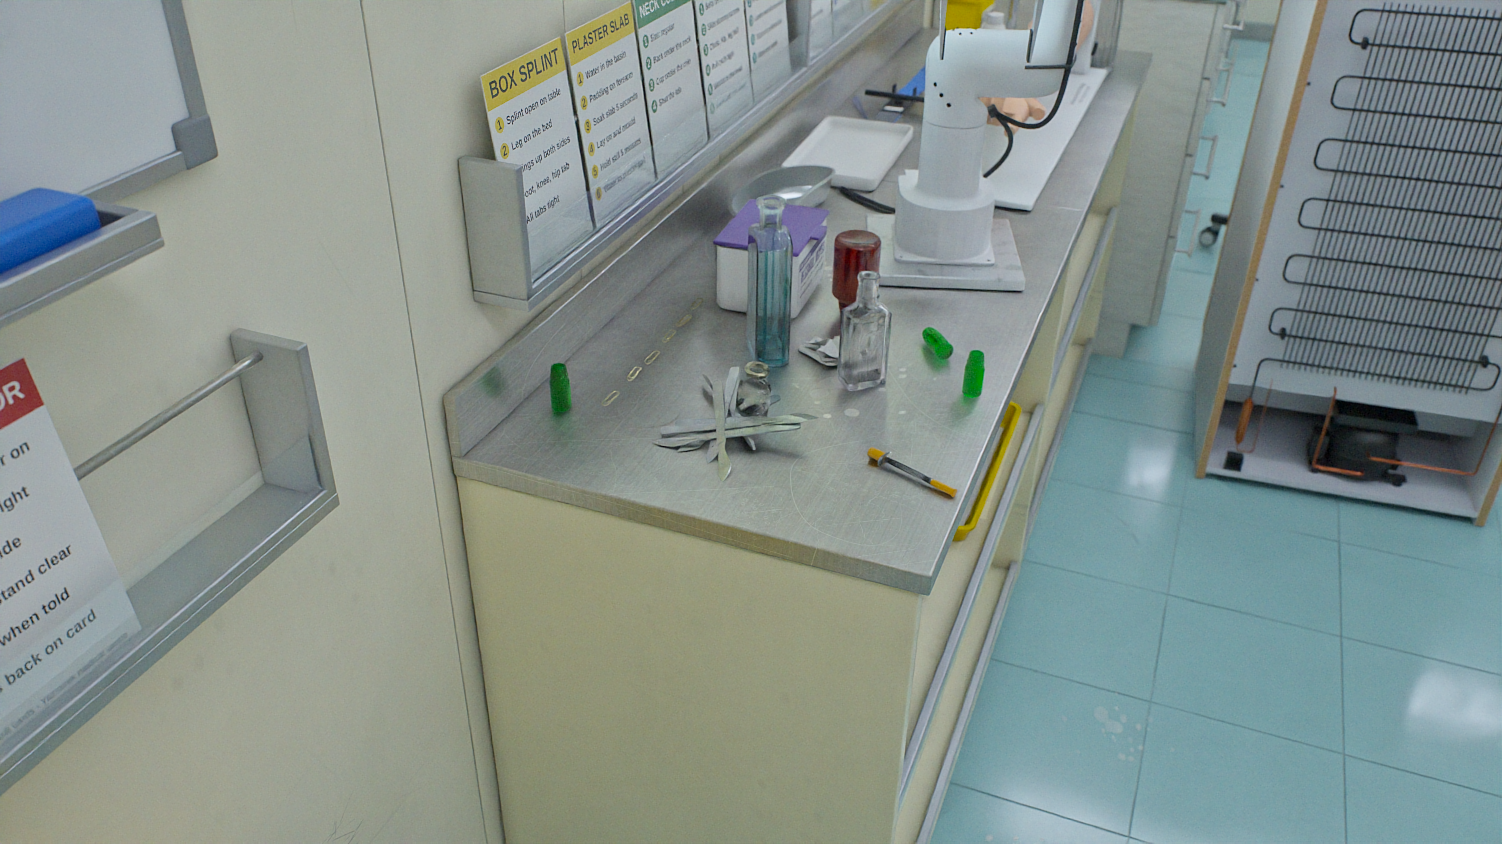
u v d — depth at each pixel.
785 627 1.190
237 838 1.054
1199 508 2.510
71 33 0.726
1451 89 2.125
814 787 1.289
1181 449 2.694
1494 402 2.376
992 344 1.452
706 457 1.239
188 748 0.972
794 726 1.254
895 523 1.152
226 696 1.002
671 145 1.489
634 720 1.343
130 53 0.767
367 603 1.162
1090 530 2.441
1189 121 2.698
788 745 1.272
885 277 1.573
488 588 1.324
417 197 1.103
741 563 1.170
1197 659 2.134
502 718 1.429
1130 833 1.818
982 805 1.857
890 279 1.574
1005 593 2.073
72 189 0.748
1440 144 2.174
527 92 1.189
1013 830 1.819
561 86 1.244
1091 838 1.809
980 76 1.489
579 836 1.489
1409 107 2.158
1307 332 2.412
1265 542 2.417
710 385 1.344
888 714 1.197
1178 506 2.515
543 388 1.352
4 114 0.697
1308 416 2.777
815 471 1.223
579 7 1.302
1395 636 2.192
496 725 1.440
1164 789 1.889
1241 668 2.117
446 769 1.377
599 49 1.306
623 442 1.263
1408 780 1.914
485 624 1.356
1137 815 1.846
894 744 1.214
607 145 1.344
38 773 0.839
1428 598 2.282
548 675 1.359
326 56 0.955
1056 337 1.909
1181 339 3.125
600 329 1.470
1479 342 2.306
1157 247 2.861
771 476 1.215
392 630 1.213
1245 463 2.612
